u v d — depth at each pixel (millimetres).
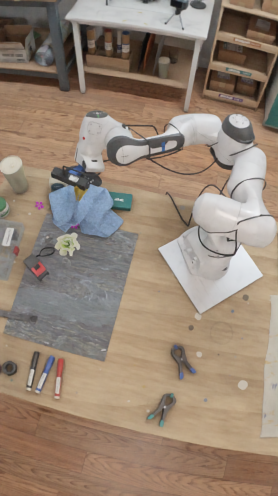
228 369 1223
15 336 1247
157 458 1847
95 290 1322
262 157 1129
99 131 1133
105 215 1435
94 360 1226
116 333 1265
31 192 1479
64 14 2811
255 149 1140
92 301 1305
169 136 1141
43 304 1296
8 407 1929
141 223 1434
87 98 2840
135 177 2542
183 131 1168
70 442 1869
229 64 2585
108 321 1279
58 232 1408
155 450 1865
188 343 1257
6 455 1820
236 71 2525
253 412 1165
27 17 2889
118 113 2778
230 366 1227
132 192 1488
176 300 1317
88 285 1328
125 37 2382
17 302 1295
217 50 2601
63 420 1915
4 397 1950
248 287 1342
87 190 1424
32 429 1887
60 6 2736
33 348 1235
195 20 2162
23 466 1801
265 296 1330
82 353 1232
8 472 1782
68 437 1879
